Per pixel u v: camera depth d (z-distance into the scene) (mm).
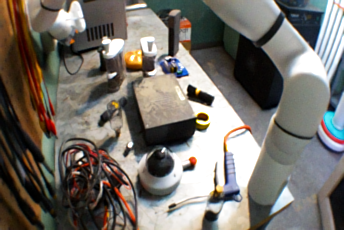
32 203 325
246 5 310
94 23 962
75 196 427
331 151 1691
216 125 701
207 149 636
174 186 534
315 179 1504
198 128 692
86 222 476
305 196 1410
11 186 219
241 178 567
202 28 2718
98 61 968
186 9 2496
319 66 317
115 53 739
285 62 380
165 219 492
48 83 694
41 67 620
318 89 301
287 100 346
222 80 2396
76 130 679
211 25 2735
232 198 527
